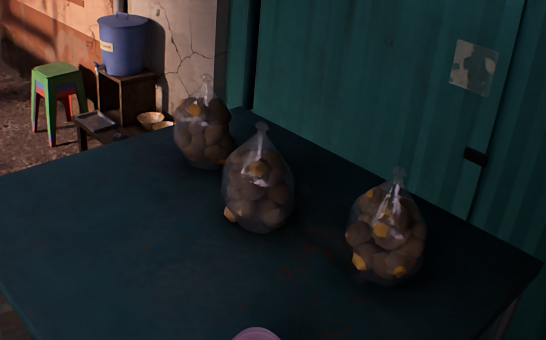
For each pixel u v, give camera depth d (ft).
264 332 1.756
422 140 7.417
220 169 3.015
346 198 2.860
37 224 2.439
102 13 12.222
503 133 6.536
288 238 2.518
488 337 2.725
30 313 1.961
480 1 6.224
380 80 7.672
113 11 11.842
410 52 7.192
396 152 7.787
